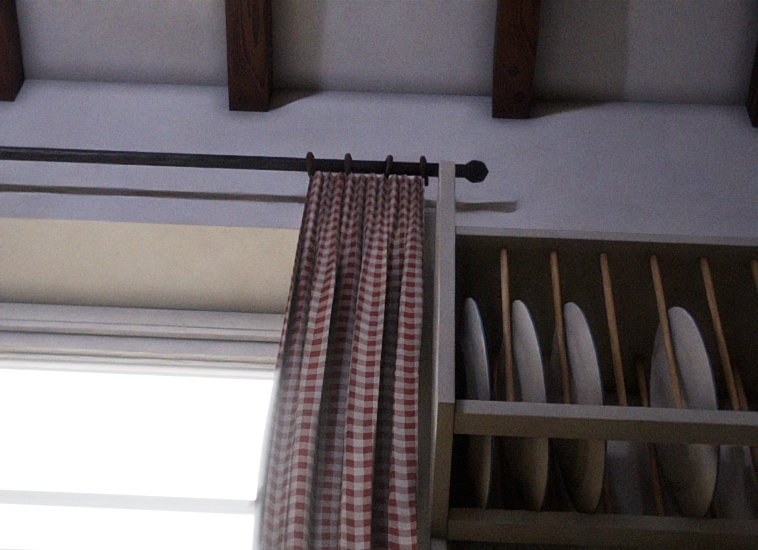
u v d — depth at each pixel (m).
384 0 2.798
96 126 2.786
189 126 2.792
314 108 2.851
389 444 2.054
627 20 2.801
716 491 2.049
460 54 2.852
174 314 2.626
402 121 2.820
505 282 2.014
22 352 2.578
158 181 2.646
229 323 2.609
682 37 2.815
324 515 1.941
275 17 2.826
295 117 2.824
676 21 2.798
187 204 2.591
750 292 2.096
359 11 2.812
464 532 1.897
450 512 1.898
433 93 2.900
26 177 2.648
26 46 2.879
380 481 1.995
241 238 2.554
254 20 2.735
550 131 2.802
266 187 2.637
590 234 2.067
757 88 2.799
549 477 1.969
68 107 2.837
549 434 1.804
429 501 2.023
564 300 2.116
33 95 2.869
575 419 1.790
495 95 2.809
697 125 2.829
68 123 2.792
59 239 2.570
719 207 2.615
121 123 2.796
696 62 2.842
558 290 2.003
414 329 2.199
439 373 1.825
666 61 2.844
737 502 2.033
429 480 2.075
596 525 1.885
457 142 2.766
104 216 2.558
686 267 2.078
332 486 1.990
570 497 2.000
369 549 1.858
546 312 2.129
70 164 2.683
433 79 2.884
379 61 2.867
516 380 1.893
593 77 2.868
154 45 2.867
